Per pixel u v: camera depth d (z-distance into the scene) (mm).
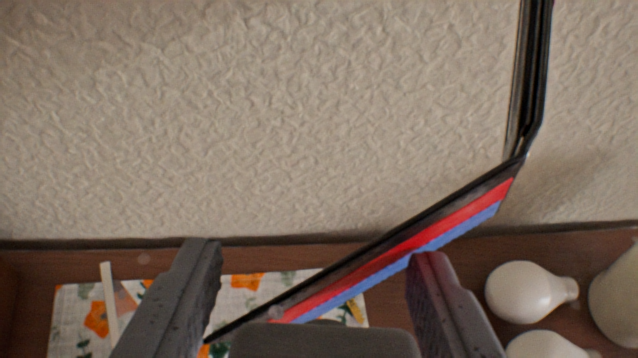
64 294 398
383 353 58
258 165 360
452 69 288
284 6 237
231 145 335
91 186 363
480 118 335
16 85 262
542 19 123
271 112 308
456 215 126
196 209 410
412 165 381
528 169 405
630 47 282
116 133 311
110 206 393
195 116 304
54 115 289
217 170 361
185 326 100
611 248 495
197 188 381
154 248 473
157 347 91
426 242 144
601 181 439
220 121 311
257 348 57
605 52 285
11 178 343
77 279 408
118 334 262
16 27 228
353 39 261
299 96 298
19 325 378
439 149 364
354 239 497
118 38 243
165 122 306
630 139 378
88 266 416
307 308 144
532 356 364
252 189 390
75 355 371
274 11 239
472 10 249
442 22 255
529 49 134
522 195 447
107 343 380
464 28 260
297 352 57
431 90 304
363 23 252
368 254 112
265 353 56
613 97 326
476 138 356
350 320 418
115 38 243
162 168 351
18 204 376
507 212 478
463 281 453
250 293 421
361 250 110
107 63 257
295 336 60
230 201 404
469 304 111
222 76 276
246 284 425
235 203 408
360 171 381
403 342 60
